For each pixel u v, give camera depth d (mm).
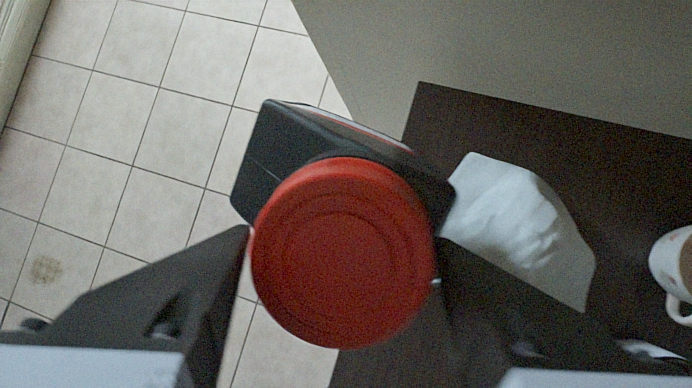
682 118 479
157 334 83
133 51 1471
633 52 383
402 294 120
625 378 80
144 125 1422
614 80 441
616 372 83
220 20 1420
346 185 114
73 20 1540
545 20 375
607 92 472
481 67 504
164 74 1436
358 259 118
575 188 361
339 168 123
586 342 92
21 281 1434
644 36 356
